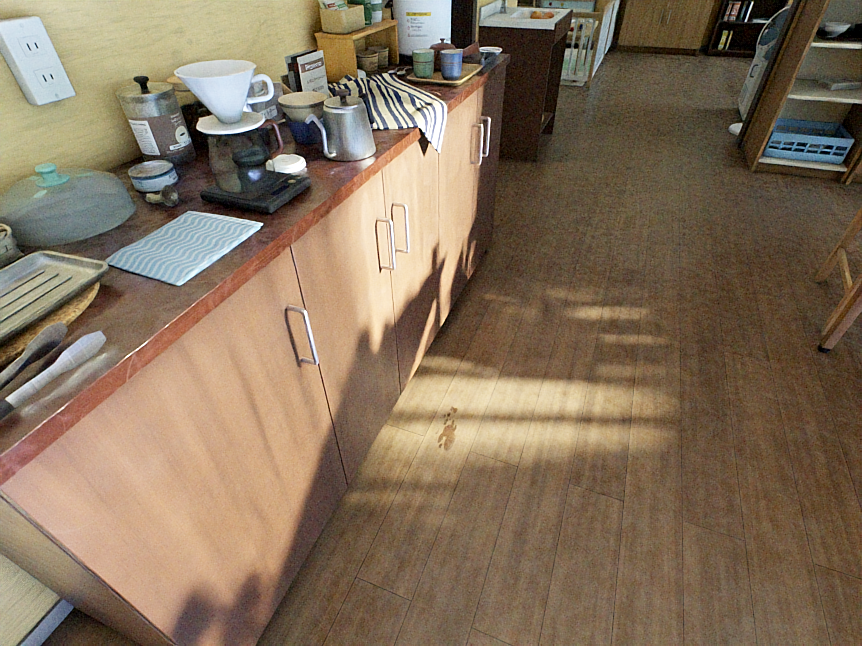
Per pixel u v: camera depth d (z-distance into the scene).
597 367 1.699
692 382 1.639
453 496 1.320
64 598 1.048
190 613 0.761
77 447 0.511
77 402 0.489
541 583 1.144
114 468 0.561
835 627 1.069
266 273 0.740
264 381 0.802
